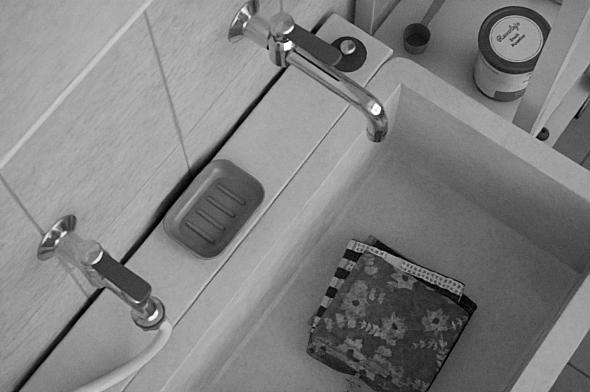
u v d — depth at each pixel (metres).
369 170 1.565
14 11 0.813
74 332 1.284
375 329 1.448
